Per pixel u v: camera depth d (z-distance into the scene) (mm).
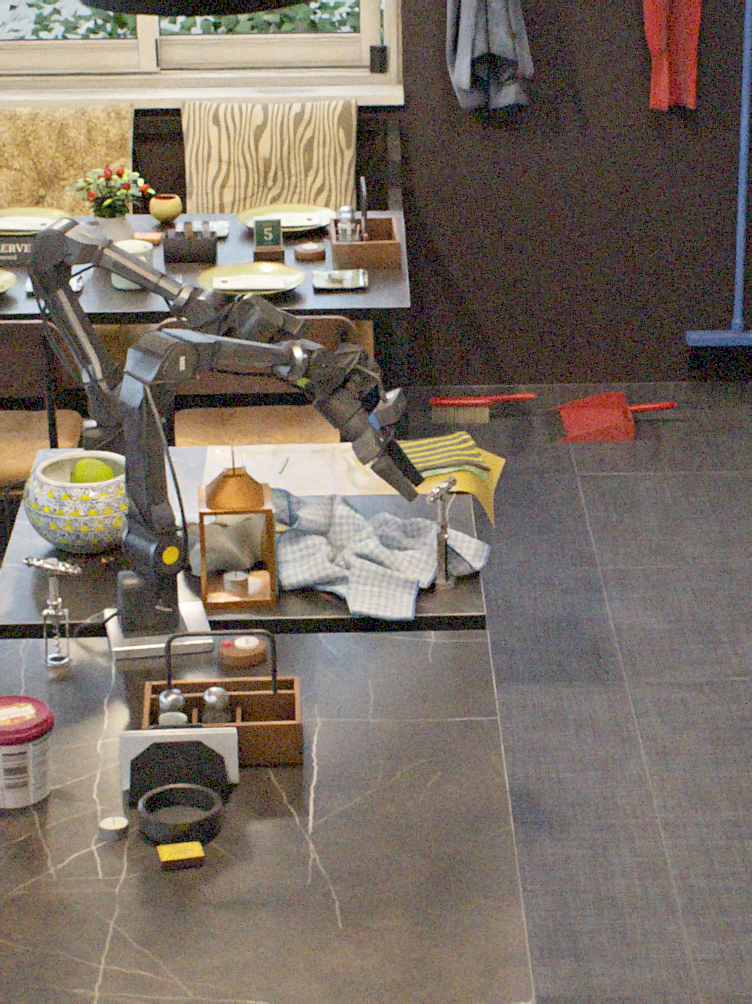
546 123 6730
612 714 5286
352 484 4428
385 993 2944
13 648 3817
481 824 3312
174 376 3690
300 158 6535
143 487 3738
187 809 3336
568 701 5343
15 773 3336
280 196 6536
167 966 3000
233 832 3296
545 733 5207
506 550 6094
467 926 3079
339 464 4517
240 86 6722
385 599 3943
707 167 6788
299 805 3362
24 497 4129
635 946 4452
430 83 6681
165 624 3818
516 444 6760
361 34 6737
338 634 3857
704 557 6049
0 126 6520
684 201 6819
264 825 3312
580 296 6903
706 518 6274
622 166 6779
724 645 5594
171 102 6640
